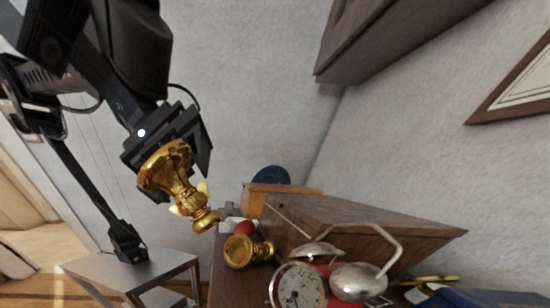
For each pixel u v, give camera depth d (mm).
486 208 255
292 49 508
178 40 497
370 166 458
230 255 318
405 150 372
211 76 551
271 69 539
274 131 661
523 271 221
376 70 439
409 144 365
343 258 241
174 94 584
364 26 326
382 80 435
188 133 182
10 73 321
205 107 609
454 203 290
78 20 125
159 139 185
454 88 297
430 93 332
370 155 460
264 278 305
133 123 194
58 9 114
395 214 261
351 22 346
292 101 595
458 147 288
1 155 2044
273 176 726
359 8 327
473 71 275
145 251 675
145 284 586
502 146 243
